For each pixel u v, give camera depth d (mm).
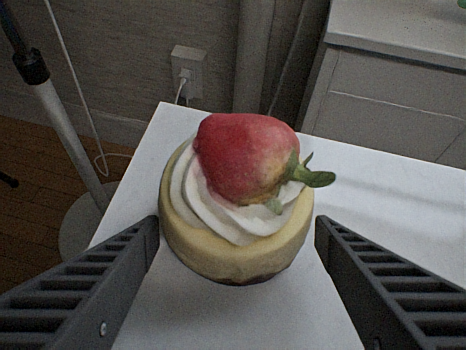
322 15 699
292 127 972
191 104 1007
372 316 108
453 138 530
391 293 104
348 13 451
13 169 1199
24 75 561
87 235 1049
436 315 92
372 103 518
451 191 220
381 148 586
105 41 904
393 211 212
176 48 845
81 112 1172
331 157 231
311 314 181
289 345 173
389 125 542
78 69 1016
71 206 1110
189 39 830
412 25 442
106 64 970
